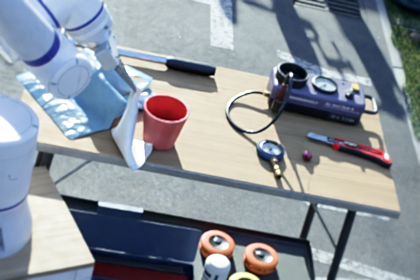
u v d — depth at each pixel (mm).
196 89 2469
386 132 3927
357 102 2475
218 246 2755
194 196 3325
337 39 4433
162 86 2443
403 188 3656
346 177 2331
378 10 4768
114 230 2609
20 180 1855
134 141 2234
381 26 4637
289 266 2811
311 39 4374
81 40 2023
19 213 1921
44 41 1794
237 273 2691
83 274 1994
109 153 2185
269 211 3359
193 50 4058
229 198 3362
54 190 2124
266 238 2879
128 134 2158
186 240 2642
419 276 3284
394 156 3807
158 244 2639
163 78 2472
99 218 2591
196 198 3319
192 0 4389
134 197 3246
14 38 1747
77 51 1871
